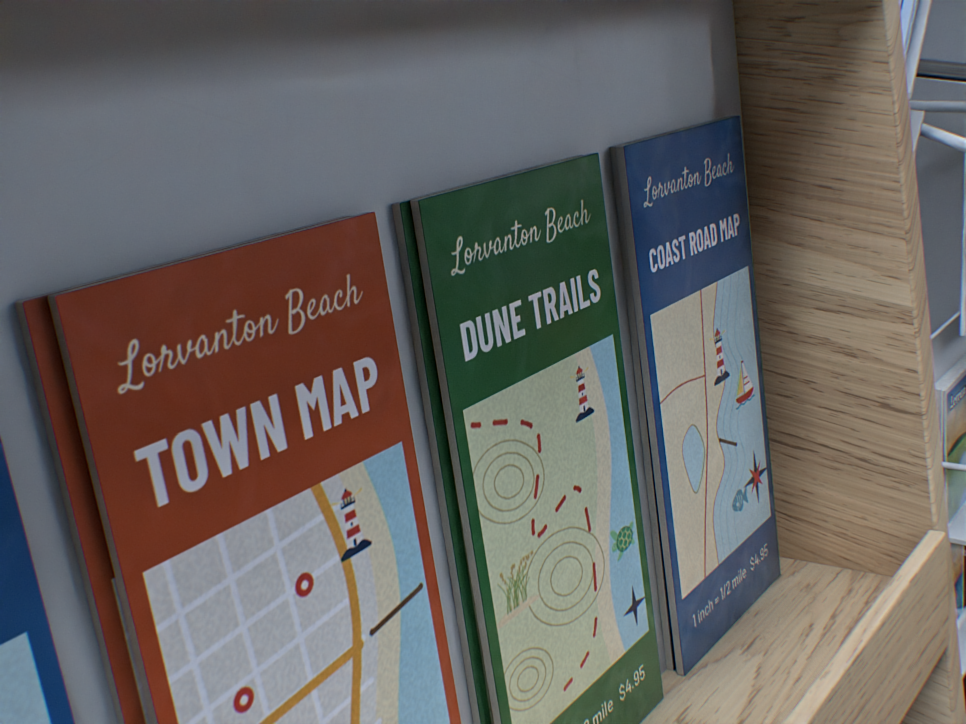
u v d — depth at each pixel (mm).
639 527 435
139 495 255
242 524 279
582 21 406
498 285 359
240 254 276
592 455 407
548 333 382
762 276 529
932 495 507
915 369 495
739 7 500
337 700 308
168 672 263
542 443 382
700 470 475
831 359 519
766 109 505
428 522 350
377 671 320
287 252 288
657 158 437
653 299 438
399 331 335
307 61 301
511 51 373
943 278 880
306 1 300
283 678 292
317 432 299
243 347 278
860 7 467
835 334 514
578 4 403
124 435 252
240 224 286
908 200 480
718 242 481
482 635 362
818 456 537
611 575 420
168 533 262
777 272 524
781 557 564
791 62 492
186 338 264
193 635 269
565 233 388
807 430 537
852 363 513
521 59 377
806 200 505
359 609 313
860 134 482
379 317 316
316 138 305
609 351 414
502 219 360
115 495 250
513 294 366
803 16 483
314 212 306
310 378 296
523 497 374
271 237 287
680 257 455
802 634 489
